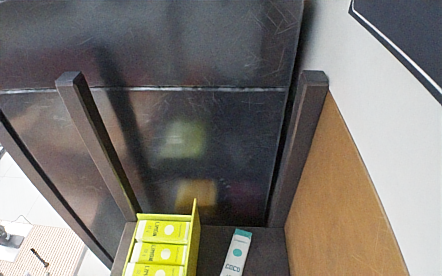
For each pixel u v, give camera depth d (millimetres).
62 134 465
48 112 429
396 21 156
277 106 397
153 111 416
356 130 228
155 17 311
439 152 126
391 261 161
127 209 506
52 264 1069
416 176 145
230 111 408
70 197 621
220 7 300
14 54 351
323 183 305
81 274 1809
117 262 474
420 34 133
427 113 136
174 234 470
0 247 1104
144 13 308
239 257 464
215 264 471
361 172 212
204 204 605
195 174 526
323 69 317
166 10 305
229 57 345
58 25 320
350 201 231
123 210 510
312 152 351
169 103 403
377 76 192
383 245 172
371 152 201
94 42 337
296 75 458
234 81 370
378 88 190
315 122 327
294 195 445
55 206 660
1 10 303
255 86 375
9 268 1042
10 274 1022
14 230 1175
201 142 460
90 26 321
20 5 299
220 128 435
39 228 1201
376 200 186
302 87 299
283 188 429
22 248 1119
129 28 322
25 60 358
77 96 317
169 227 481
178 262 442
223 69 357
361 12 204
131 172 533
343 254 239
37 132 465
